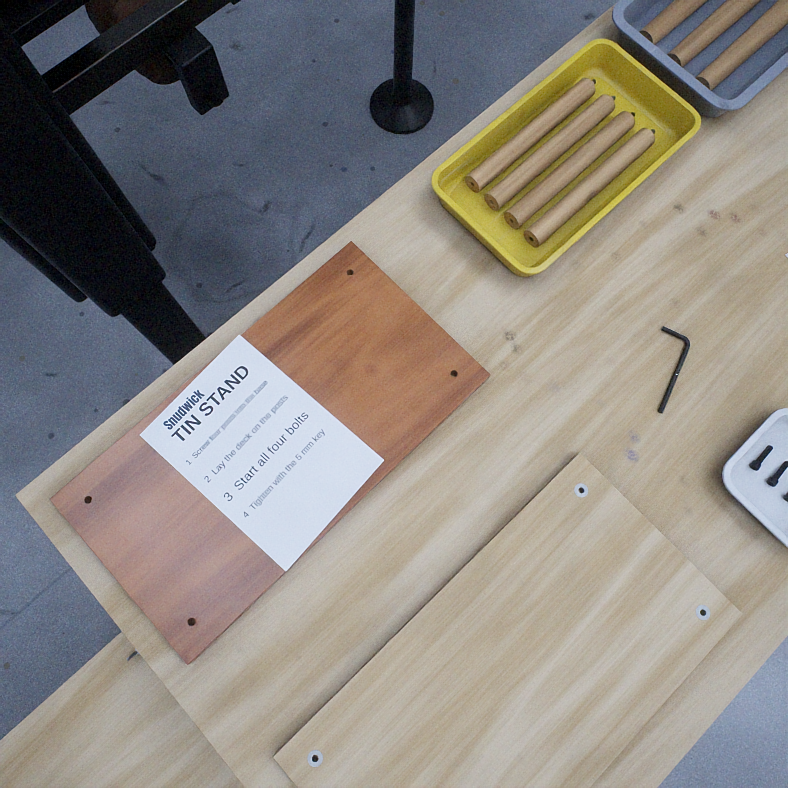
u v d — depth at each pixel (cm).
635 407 71.9
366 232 76.9
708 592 65.6
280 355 71.3
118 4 101.1
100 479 67.6
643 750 63.2
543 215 75.3
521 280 75.6
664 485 69.8
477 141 75.7
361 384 70.6
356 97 184.9
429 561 67.4
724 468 67.9
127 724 83.2
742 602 66.8
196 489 67.5
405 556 67.5
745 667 65.2
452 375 72.6
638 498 69.4
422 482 69.5
